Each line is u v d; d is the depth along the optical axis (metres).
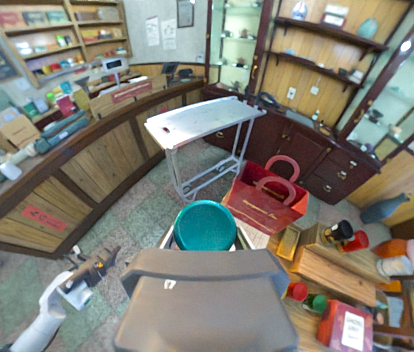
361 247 0.271
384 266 0.263
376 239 1.087
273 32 0.807
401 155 0.730
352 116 0.742
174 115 0.772
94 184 0.997
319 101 1.044
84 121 0.723
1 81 0.611
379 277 0.264
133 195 1.419
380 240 1.070
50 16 0.630
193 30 1.155
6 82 0.661
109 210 1.275
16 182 0.403
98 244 1.033
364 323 0.217
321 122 1.099
